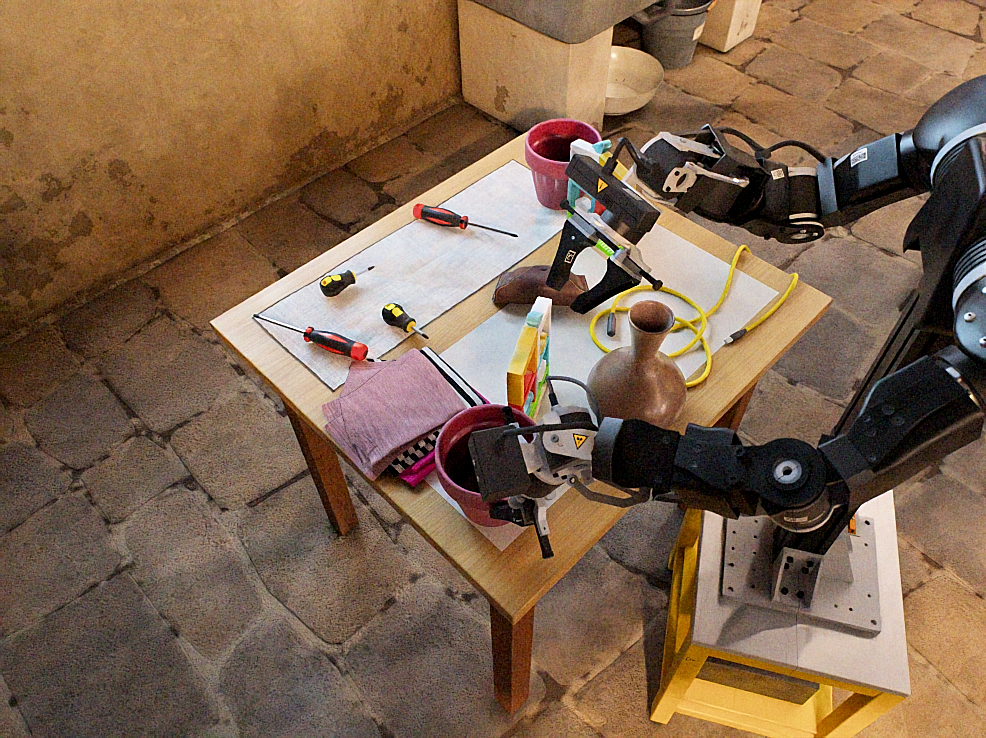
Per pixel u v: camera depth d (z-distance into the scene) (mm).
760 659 1146
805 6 3455
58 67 1913
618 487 726
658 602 1684
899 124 2844
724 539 1265
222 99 2282
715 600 1199
